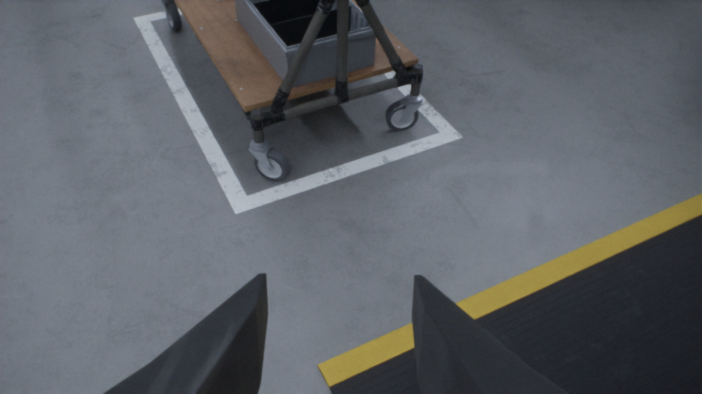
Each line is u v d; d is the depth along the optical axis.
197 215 1.588
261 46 1.716
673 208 1.637
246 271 1.464
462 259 1.505
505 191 1.678
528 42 2.230
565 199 1.661
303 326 1.359
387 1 2.424
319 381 1.267
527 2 2.445
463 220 1.598
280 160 1.620
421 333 0.112
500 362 0.090
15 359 1.286
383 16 2.340
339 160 1.752
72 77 2.010
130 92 1.959
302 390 1.252
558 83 2.050
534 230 1.579
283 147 1.786
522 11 2.392
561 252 1.528
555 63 2.136
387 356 1.301
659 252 1.523
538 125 1.887
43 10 2.312
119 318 1.363
